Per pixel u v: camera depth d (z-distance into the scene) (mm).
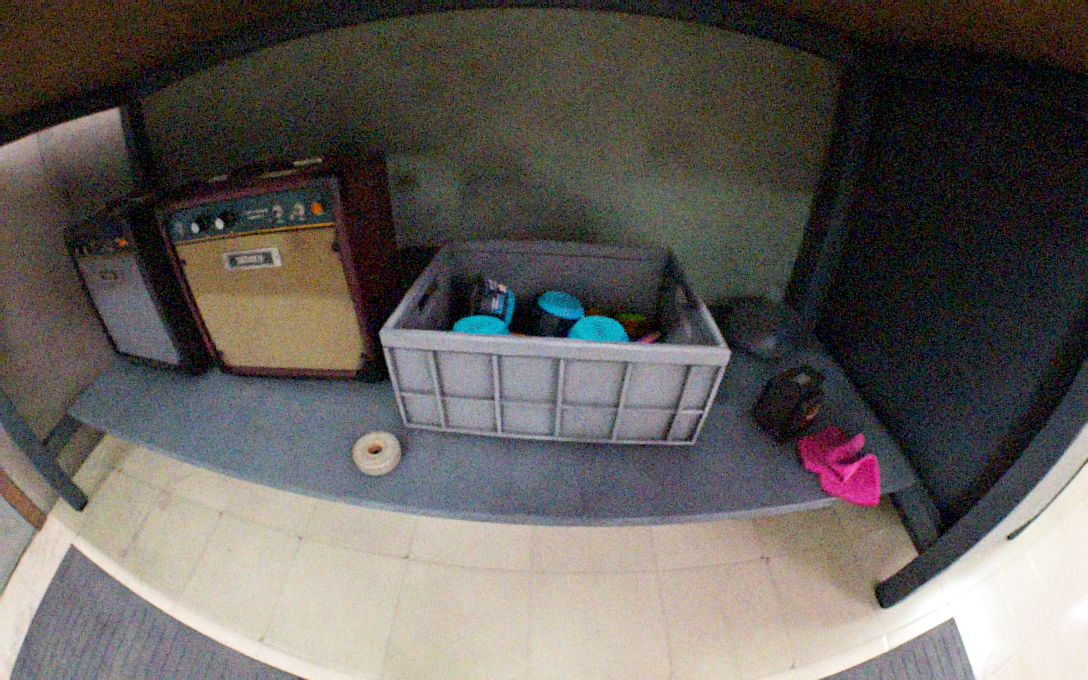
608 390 448
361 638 416
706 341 448
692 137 667
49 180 403
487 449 493
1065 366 175
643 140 680
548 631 449
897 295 514
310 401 550
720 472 454
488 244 654
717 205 741
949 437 372
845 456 426
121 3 178
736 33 540
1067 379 170
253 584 450
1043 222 201
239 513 554
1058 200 169
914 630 328
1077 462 195
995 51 179
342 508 600
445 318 648
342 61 600
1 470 273
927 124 385
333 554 524
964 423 346
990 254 304
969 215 336
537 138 691
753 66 572
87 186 529
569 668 402
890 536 494
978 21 152
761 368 633
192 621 362
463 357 437
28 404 386
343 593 471
